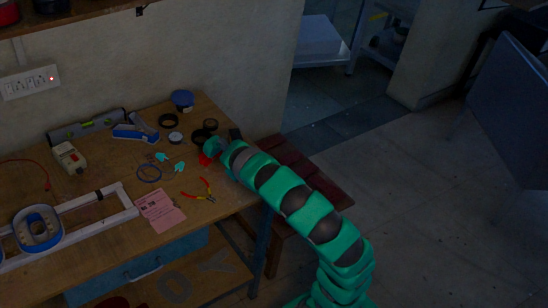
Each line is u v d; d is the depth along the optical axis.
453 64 2.873
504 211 2.265
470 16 2.616
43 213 1.388
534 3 2.354
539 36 2.560
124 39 1.583
